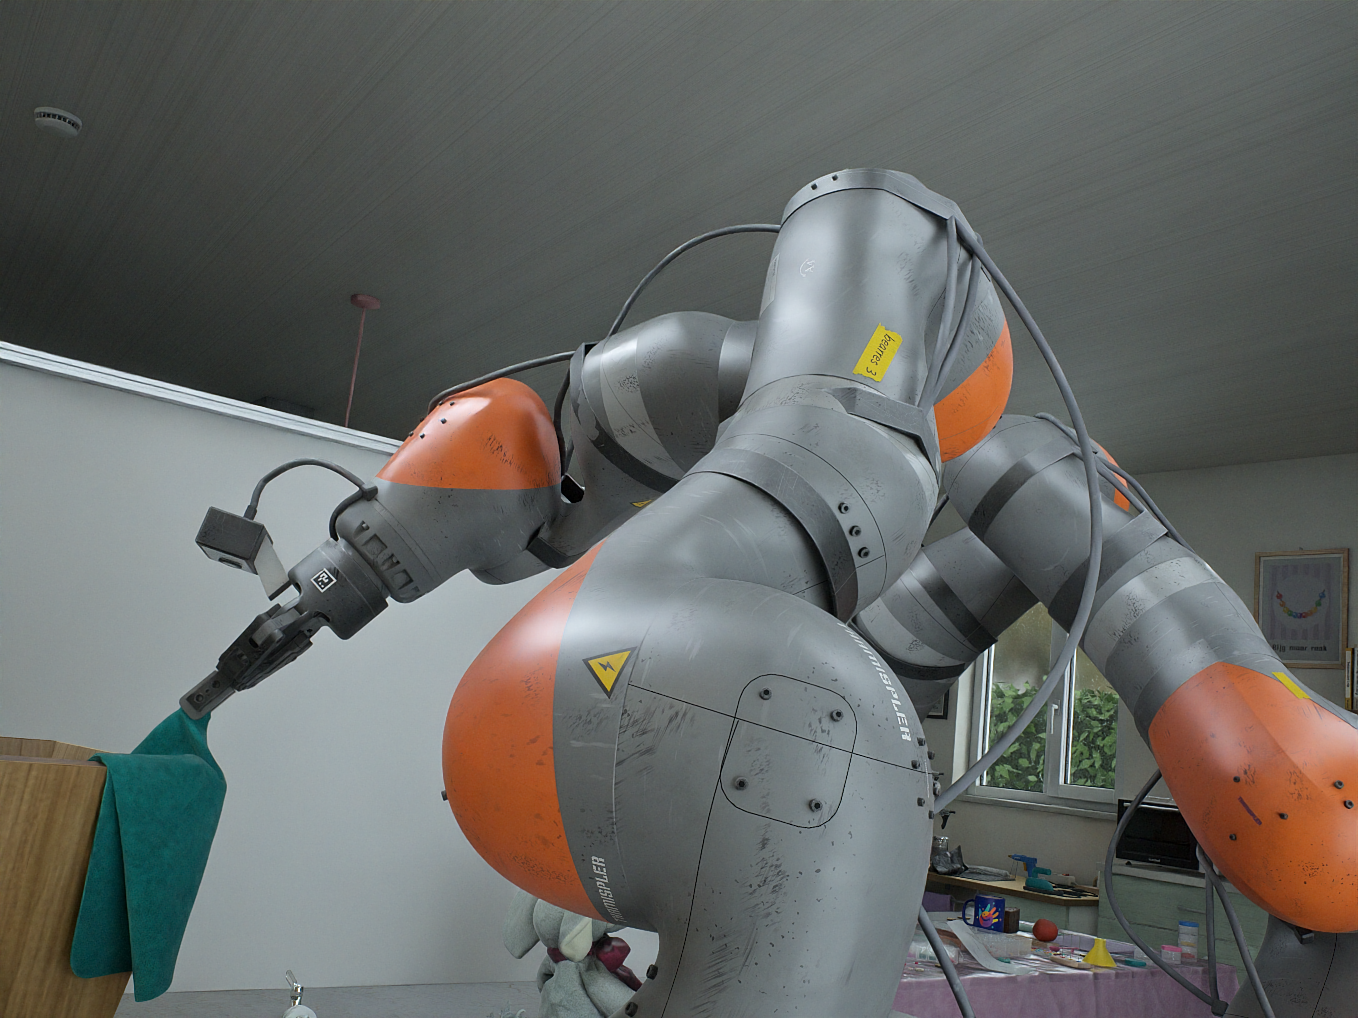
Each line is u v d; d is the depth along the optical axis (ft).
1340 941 3.305
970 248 2.796
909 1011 8.599
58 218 13.001
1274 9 7.423
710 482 2.295
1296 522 16.678
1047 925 11.179
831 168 10.031
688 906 1.786
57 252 14.052
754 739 1.775
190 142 10.848
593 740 1.835
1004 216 10.548
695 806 1.770
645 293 13.306
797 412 2.393
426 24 8.586
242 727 5.398
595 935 4.981
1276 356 13.117
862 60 8.440
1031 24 7.832
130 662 5.139
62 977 3.061
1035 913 16.168
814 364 2.515
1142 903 15.732
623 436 3.172
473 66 9.070
